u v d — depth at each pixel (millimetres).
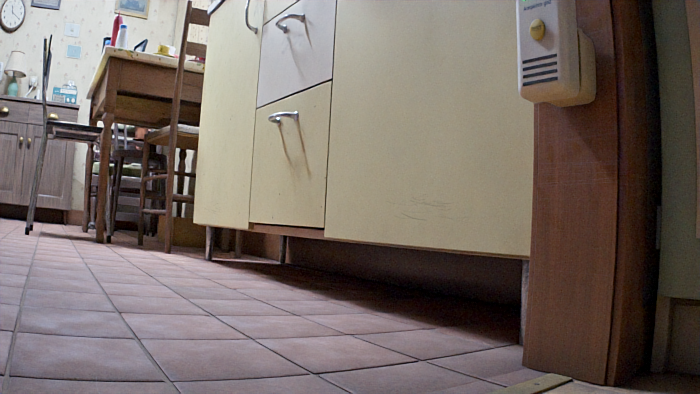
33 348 447
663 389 451
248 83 1584
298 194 1257
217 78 1851
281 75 1385
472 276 1329
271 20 1487
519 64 530
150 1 4292
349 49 1106
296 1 1345
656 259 587
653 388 460
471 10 800
